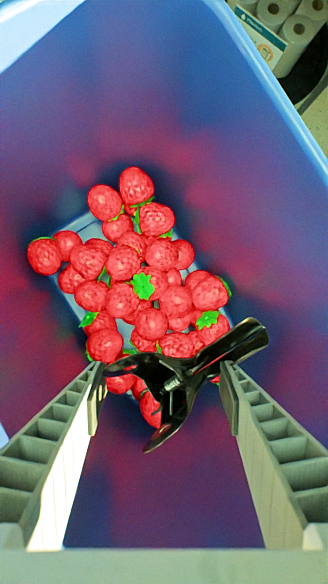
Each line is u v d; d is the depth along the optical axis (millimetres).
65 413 121
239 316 564
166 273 548
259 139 267
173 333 543
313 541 66
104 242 558
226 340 168
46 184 440
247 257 406
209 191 398
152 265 517
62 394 130
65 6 240
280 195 283
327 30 1560
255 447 109
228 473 328
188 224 531
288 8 1340
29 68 269
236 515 276
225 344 169
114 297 503
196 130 346
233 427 134
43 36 251
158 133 414
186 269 601
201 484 336
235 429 134
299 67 1552
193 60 282
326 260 277
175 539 282
